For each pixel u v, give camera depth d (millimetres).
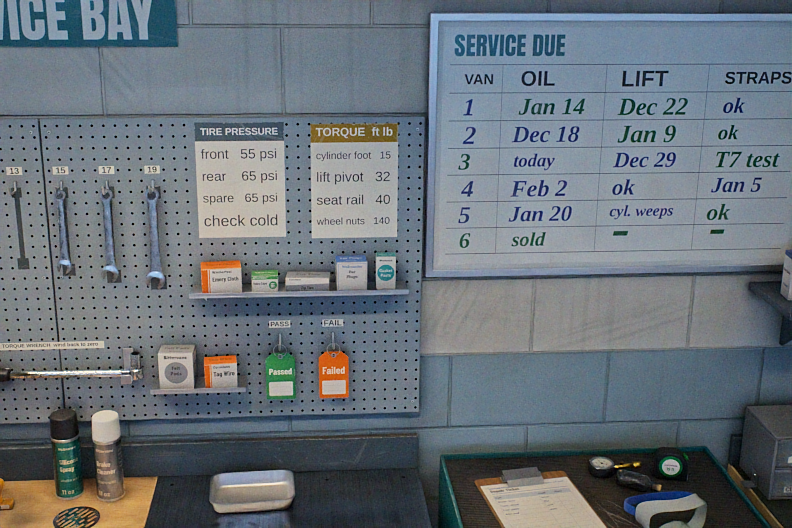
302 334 2412
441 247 2386
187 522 2301
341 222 2339
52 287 2332
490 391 2521
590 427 2571
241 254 2344
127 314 2364
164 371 2342
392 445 2521
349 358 2439
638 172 2370
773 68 2324
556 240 2403
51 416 2346
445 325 2461
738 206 2414
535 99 2302
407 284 2396
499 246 2396
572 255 2417
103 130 2238
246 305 2380
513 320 2471
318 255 2359
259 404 2455
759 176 2396
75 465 2376
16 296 2332
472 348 2484
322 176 2305
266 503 2334
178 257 2334
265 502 2333
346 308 2402
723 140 2364
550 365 2513
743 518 2241
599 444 2587
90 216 2291
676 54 2297
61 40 2198
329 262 2366
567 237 2403
